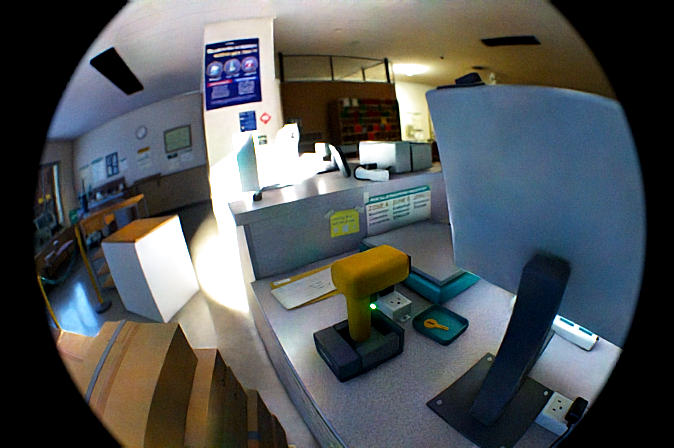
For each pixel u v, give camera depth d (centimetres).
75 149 382.7
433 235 77.2
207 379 43.2
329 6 246.8
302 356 46.5
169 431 24.1
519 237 24.5
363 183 88.5
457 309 53.9
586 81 301.5
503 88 18.1
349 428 30.5
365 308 41.4
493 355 37.8
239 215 69.0
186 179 608.1
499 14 200.7
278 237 76.0
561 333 35.0
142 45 188.2
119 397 21.8
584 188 14.5
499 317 47.9
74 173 400.3
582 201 15.2
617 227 11.6
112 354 30.8
